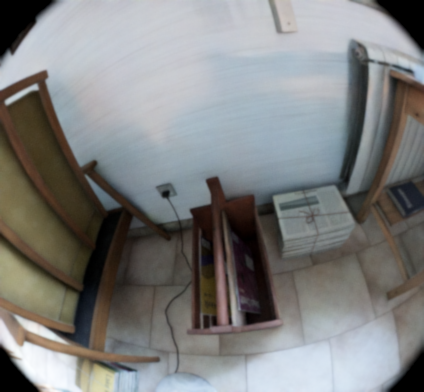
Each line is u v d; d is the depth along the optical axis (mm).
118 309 737
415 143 395
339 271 591
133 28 296
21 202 275
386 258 520
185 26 314
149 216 918
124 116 512
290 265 691
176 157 653
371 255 566
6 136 200
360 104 393
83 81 387
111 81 412
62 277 386
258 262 696
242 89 467
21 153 250
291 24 265
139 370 495
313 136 577
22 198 278
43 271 331
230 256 504
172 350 557
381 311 392
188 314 663
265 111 520
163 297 744
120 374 391
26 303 229
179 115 530
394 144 351
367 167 529
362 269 549
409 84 189
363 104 372
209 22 308
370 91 313
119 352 565
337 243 612
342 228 537
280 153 642
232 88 466
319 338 445
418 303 299
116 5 220
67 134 522
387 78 259
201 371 474
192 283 457
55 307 340
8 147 213
